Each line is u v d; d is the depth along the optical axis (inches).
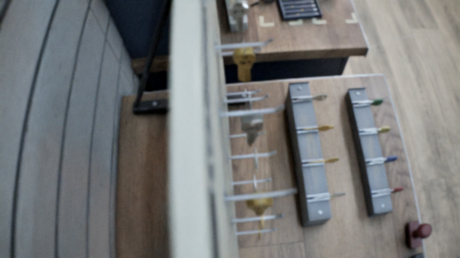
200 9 7.82
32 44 15.04
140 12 27.50
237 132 27.67
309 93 25.70
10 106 13.01
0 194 11.58
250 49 14.62
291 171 26.10
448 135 63.90
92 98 23.00
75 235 17.95
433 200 58.30
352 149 26.61
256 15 34.95
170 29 29.89
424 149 62.93
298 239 23.84
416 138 64.06
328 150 26.68
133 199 25.58
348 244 23.42
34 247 13.43
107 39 26.59
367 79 29.34
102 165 23.82
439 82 69.54
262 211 12.99
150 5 26.91
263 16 34.86
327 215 21.74
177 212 5.59
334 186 25.41
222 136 14.11
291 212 24.74
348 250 23.22
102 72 25.25
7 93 12.80
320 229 24.06
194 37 7.14
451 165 61.03
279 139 27.27
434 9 79.46
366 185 24.45
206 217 5.62
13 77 13.32
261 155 17.01
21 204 13.06
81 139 20.65
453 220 56.13
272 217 15.65
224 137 16.14
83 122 21.18
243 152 26.93
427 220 56.73
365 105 26.56
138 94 26.32
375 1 80.44
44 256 14.13
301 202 24.18
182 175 5.87
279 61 35.66
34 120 15.08
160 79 36.95
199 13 7.56
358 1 80.42
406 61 72.17
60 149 17.65
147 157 27.04
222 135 14.19
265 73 37.53
